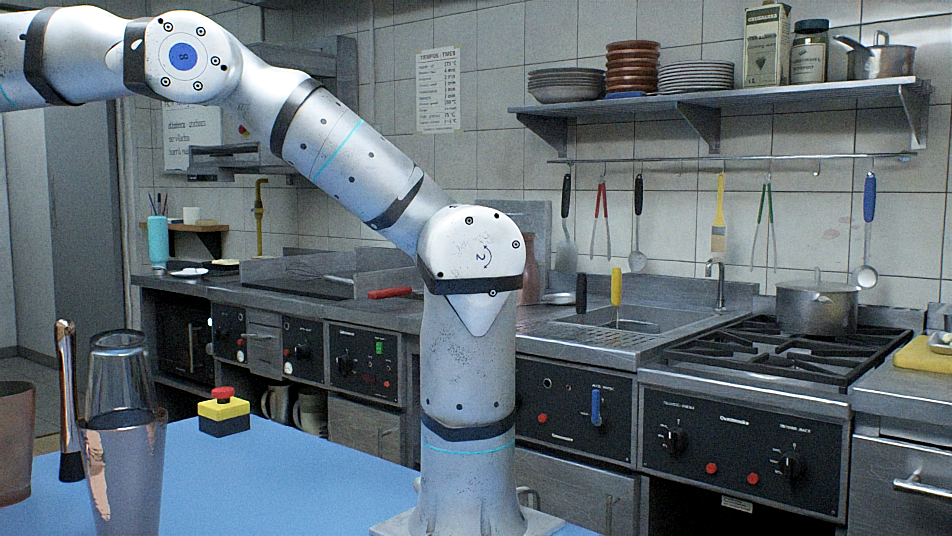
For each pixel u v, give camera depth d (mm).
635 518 1569
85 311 4345
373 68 2903
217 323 2498
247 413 1420
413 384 1973
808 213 1956
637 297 2225
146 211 3981
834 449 1300
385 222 963
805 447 1331
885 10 1808
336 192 963
